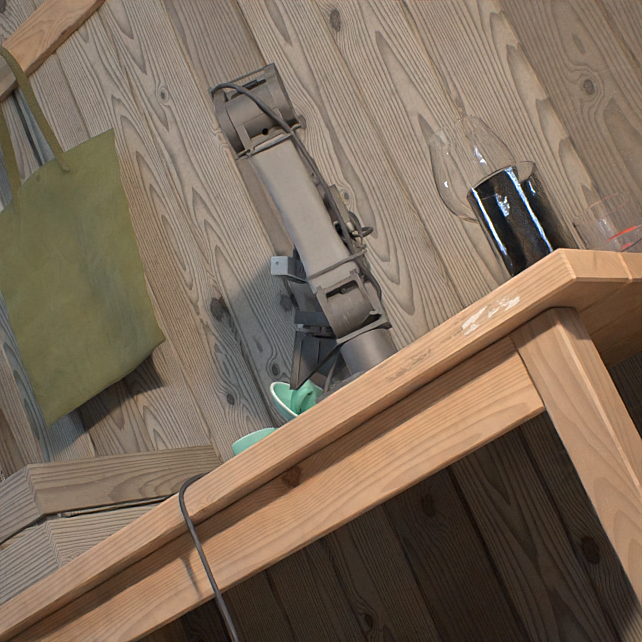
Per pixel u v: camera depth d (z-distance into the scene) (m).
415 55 2.047
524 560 1.951
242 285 2.254
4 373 2.610
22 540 1.920
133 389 2.406
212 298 2.293
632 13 1.839
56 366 2.409
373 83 2.093
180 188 2.332
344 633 2.142
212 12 2.284
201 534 1.667
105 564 1.717
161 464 2.122
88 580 1.737
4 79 2.565
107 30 2.437
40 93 2.538
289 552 1.591
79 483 1.971
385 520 2.093
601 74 1.868
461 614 2.015
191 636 2.334
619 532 1.335
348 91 2.121
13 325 2.470
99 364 2.367
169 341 2.353
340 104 2.131
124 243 2.294
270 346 2.221
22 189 2.464
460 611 2.015
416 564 2.060
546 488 1.934
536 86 1.928
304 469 1.571
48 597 1.781
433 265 2.034
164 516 1.655
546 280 1.345
